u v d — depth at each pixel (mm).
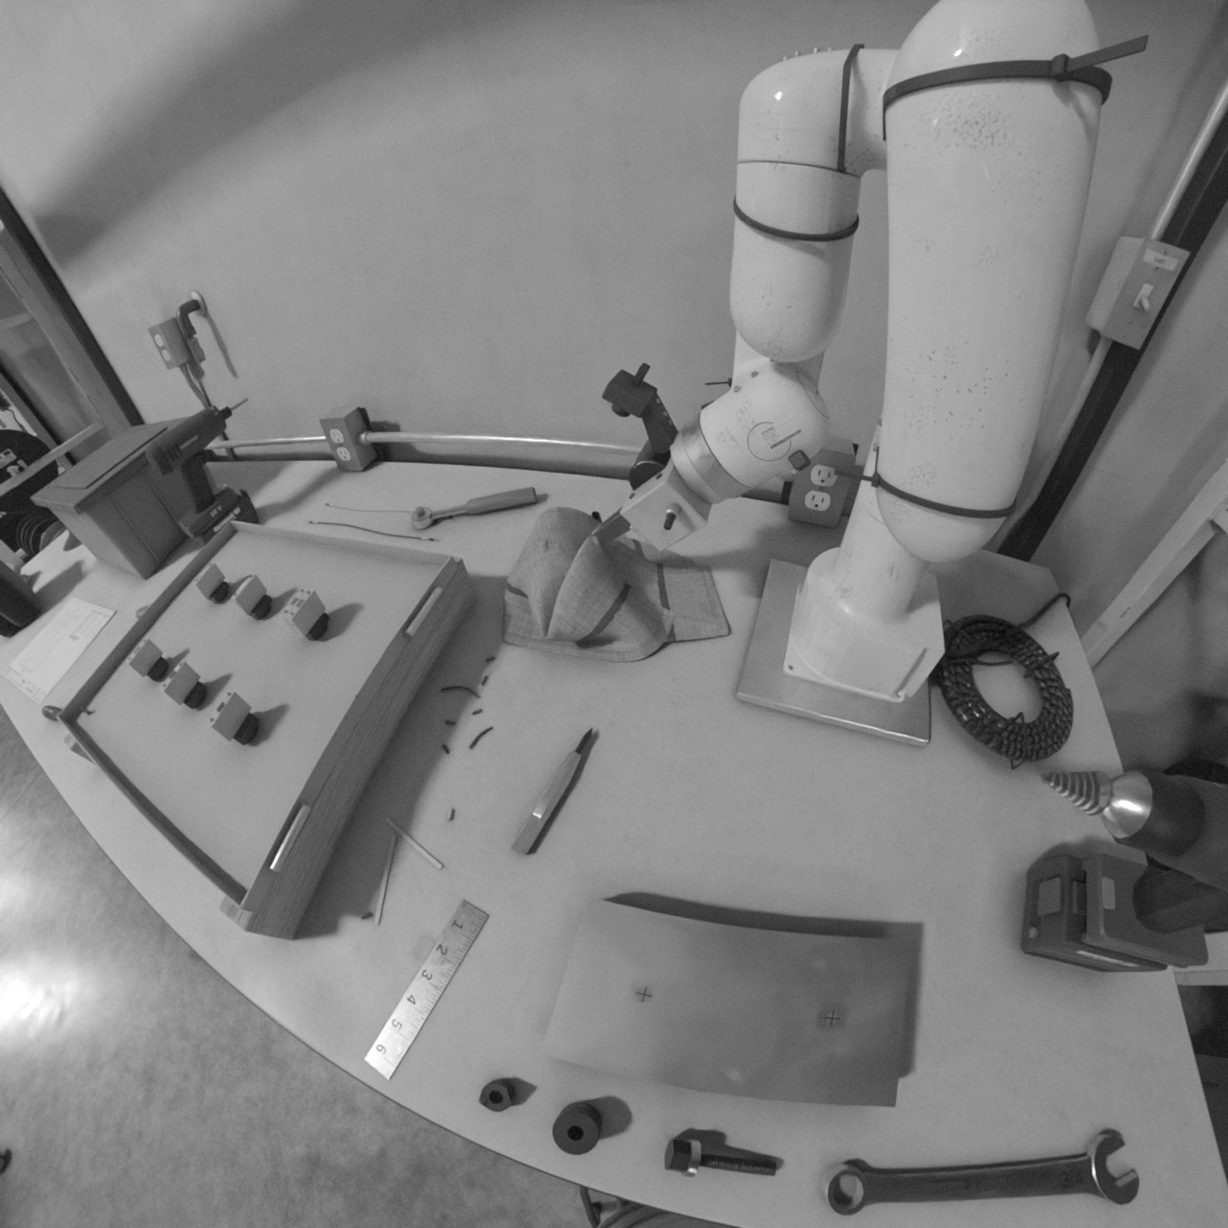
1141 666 646
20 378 970
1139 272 247
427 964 281
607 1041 224
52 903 832
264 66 310
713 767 396
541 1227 514
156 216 480
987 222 104
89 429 845
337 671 395
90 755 294
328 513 687
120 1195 414
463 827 362
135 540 575
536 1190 568
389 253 525
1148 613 563
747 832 355
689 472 366
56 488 524
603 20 268
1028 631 473
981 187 97
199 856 263
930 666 377
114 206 463
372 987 263
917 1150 169
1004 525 565
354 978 266
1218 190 182
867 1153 174
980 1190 141
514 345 616
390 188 445
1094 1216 117
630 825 364
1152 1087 154
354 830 354
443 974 276
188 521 578
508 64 313
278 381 752
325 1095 662
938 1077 200
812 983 241
